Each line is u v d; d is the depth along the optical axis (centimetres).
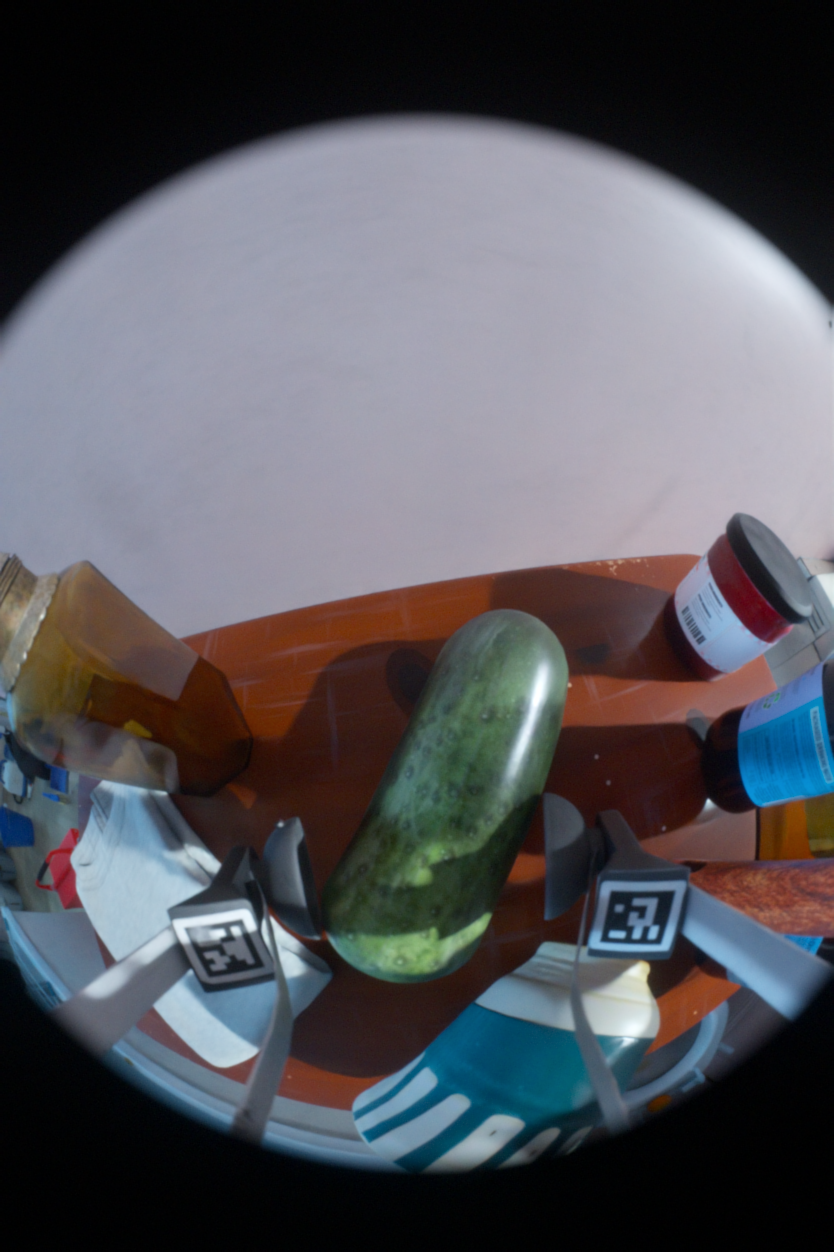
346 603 16.6
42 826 53.4
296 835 8.4
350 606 16.5
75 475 6.9
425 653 14.8
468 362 8.5
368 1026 5.8
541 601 15.9
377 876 6.3
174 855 8.6
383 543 17.2
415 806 7.3
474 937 5.8
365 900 5.9
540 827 10.6
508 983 5.4
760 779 6.3
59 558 10.3
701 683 12.7
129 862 8.4
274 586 18.9
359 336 7.2
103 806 10.0
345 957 5.2
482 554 19.0
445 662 10.2
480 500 15.2
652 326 5.5
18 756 50.6
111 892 7.0
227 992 5.4
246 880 5.7
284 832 6.6
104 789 10.7
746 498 13.4
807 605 5.8
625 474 13.4
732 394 6.8
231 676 14.9
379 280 5.2
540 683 8.6
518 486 14.4
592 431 11.2
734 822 8.5
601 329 6.4
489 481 14.1
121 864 8.2
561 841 5.8
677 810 9.8
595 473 13.6
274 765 12.5
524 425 11.2
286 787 12.0
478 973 7.4
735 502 14.0
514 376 9.0
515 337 7.4
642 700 12.7
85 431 5.5
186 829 10.3
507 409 10.5
